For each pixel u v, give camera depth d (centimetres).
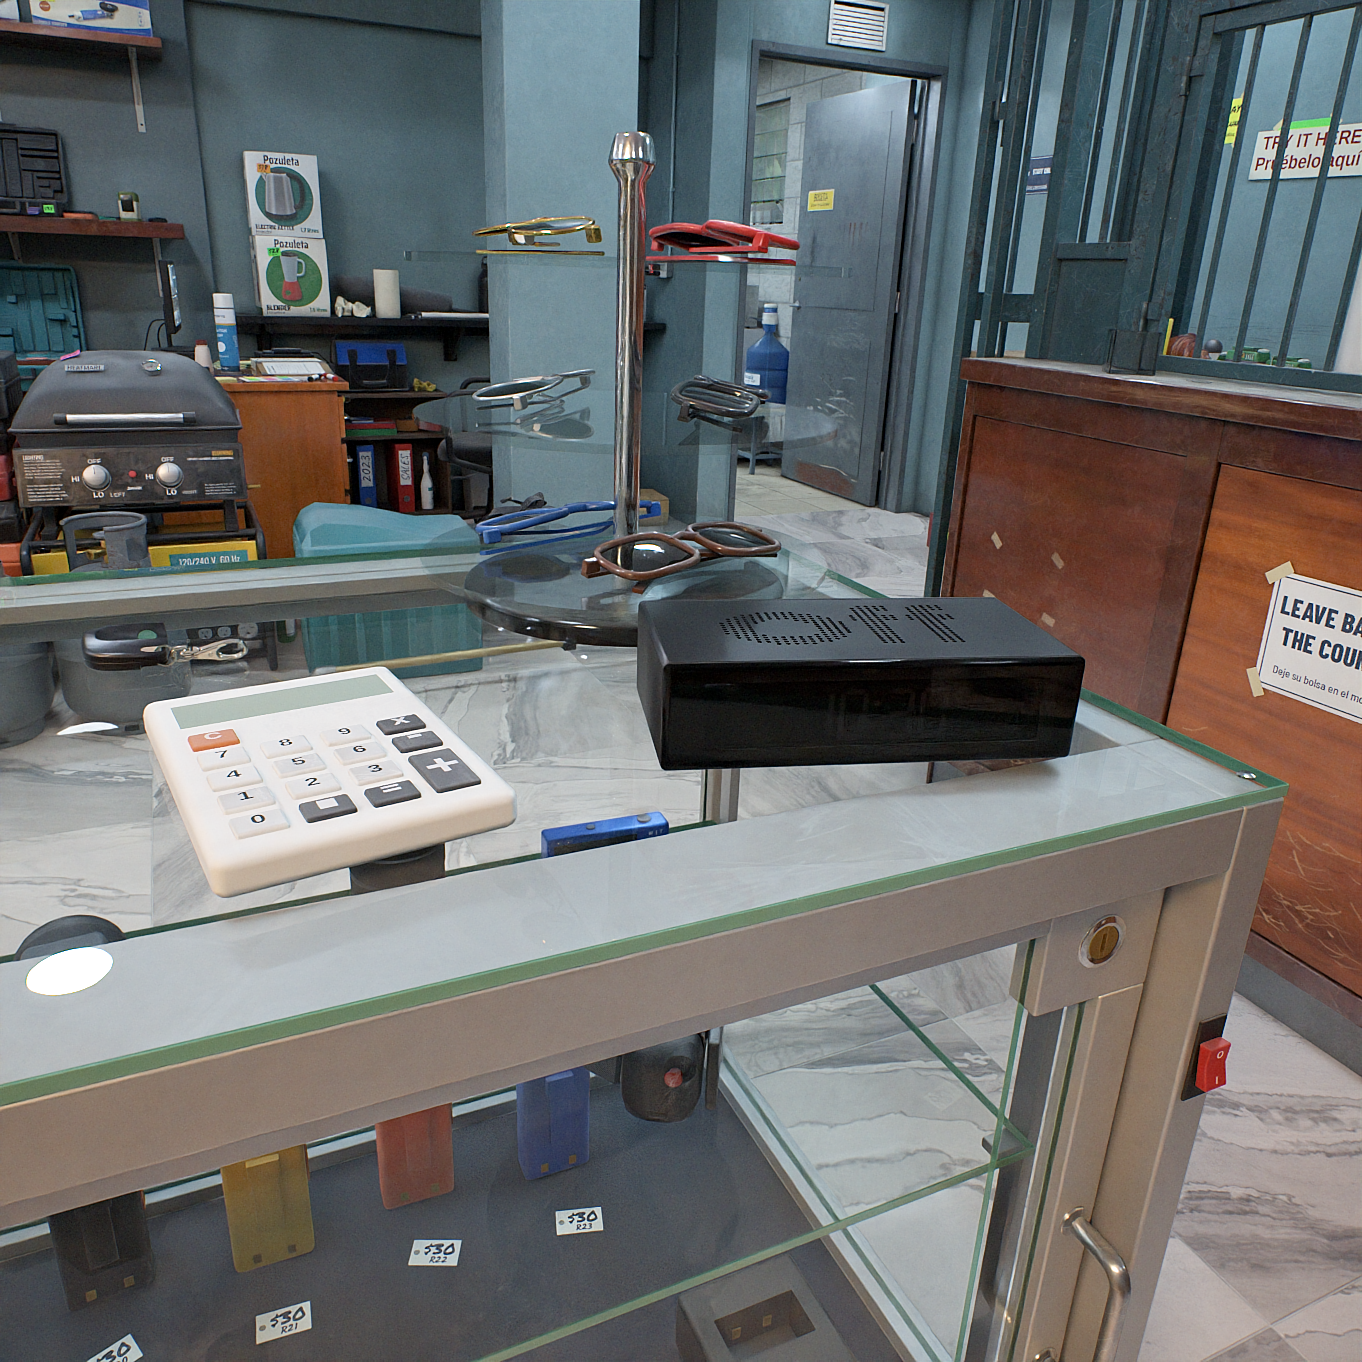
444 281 491.7
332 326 475.9
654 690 44.8
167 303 393.1
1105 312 211.6
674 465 523.0
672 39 472.7
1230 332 385.6
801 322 613.0
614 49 338.4
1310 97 349.5
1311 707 164.1
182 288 443.8
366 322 455.7
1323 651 161.1
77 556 265.0
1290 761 168.4
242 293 458.9
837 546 487.4
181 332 448.9
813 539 498.8
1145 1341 123.4
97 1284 74.9
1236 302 382.0
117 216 426.2
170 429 286.4
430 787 38.1
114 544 254.9
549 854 76.8
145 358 290.9
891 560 466.5
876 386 554.8
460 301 497.6
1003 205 221.1
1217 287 388.2
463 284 495.7
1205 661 180.6
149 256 435.2
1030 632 47.5
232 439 295.2
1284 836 170.9
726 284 475.0
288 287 441.2
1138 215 198.8
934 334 534.2
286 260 437.6
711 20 439.3
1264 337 373.8
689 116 466.6
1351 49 161.7
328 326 475.2
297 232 435.8
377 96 455.6
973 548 231.0
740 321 488.6
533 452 371.0
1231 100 222.5
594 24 333.5
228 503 301.7
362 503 482.7
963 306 235.9
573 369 367.1
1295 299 174.2
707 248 60.9
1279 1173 147.8
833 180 567.8
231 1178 75.0
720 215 463.3
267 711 43.9
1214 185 228.1
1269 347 372.6
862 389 565.9
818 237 586.8
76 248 424.0
